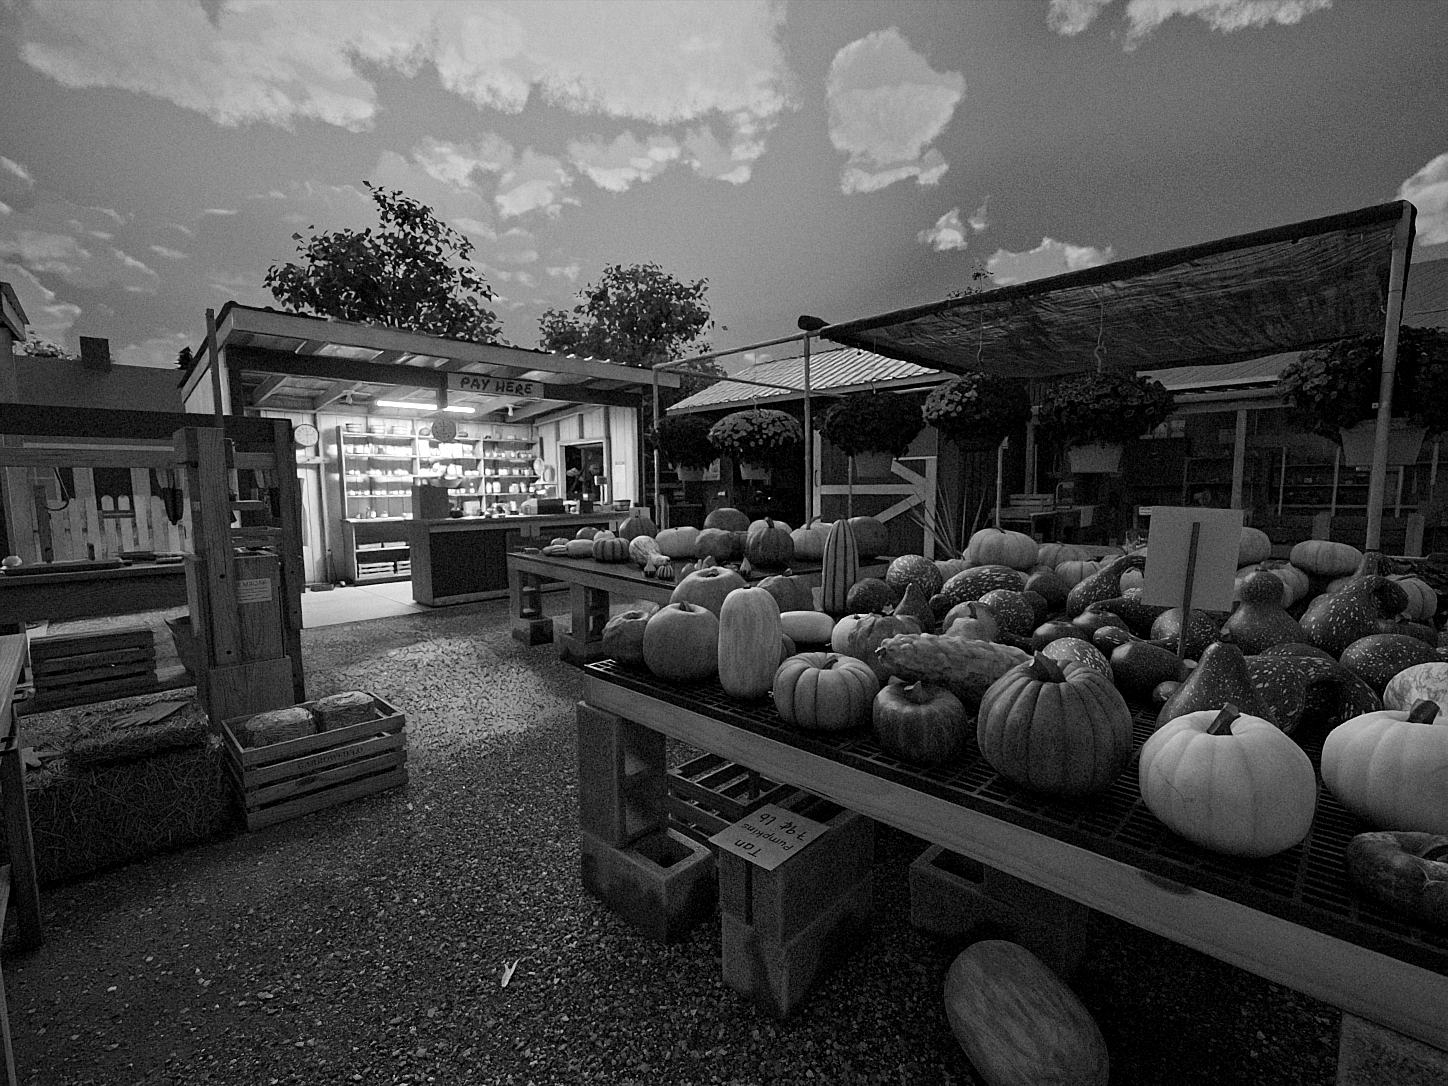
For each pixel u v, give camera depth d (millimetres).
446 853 2217
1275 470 9649
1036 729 1046
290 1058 1427
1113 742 1032
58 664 3178
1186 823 912
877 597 2431
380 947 1767
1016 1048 1220
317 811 2526
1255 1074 1365
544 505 7767
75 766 2051
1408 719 979
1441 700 1234
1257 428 9828
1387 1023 766
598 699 1910
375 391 8228
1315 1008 1535
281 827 2409
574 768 2889
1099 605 2207
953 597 2580
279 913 1915
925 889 1766
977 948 1410
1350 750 985
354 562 8268
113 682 3325
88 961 1731
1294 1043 1440
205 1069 1404
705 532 4443
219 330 5410
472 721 3486
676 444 5838
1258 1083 1346
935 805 1161
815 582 4132
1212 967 1668
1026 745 1058
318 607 6890
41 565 3157
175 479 3337
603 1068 1393
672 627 1708
